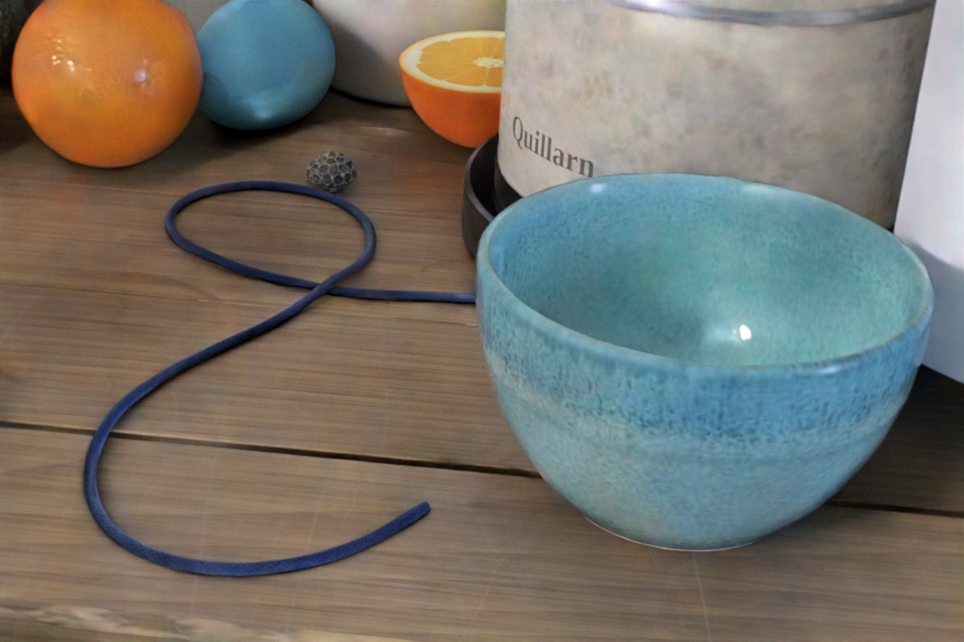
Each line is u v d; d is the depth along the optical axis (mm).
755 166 552
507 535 468
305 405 526
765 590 451
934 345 496
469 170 643
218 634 428
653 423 416
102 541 457
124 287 592
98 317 571
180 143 714
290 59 699
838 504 493
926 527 481
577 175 575
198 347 556
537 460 457
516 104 596
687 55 537
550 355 423
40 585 438
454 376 547
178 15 667
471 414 526
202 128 731
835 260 500
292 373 544
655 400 412
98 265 607
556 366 423
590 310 520
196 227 640
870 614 444
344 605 437
